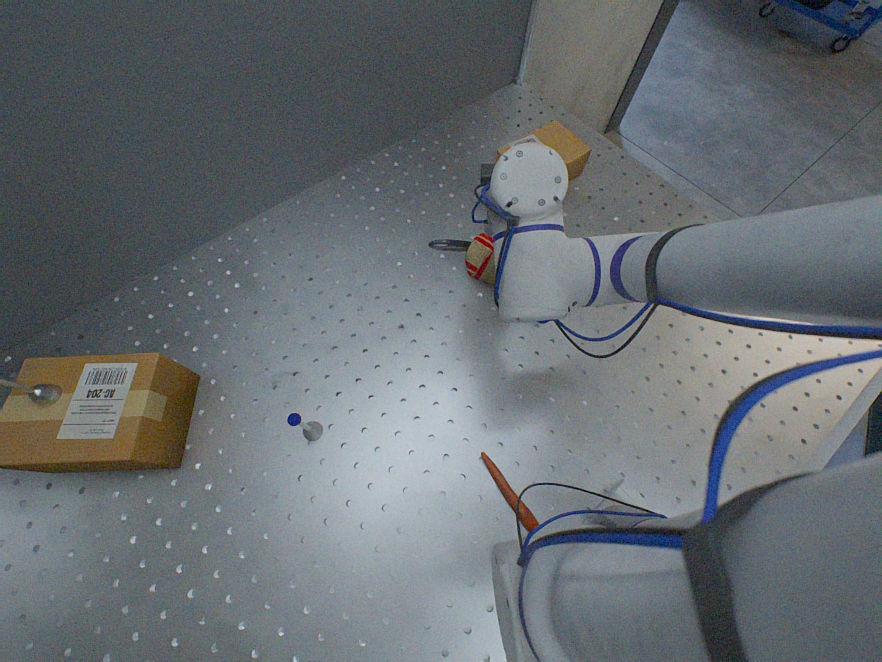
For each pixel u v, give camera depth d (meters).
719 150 2.273
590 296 0.509
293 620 0.650
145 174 0.781
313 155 1.002
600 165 1.117
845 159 2.251
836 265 0.222
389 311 0.915
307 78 0.847
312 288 0.933
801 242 0.244
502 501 0.732
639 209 1.046
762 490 0.153
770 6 2.837
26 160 0.645
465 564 0.687
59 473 0.748
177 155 0.793
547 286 0.489
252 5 0.688
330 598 0.664
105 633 0.639
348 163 1.095
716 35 2.803
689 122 2.379
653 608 0.182
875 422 1.514
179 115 0.743
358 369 0.844
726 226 0.322
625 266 0.448
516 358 0.857
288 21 0.743
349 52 0.863
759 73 2.607
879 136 2.343
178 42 0.661
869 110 2.451
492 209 0.499
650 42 1.880
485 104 1.232
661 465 0.761
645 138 2.312
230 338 0.875
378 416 0.800
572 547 0.385
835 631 0.096
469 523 0.715
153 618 0.649
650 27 1.798
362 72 0.919
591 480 0.748
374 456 0.766
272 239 0.996
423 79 1.045
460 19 0.980
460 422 0.796
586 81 1.781
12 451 0.631
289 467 0.756
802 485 0.135
